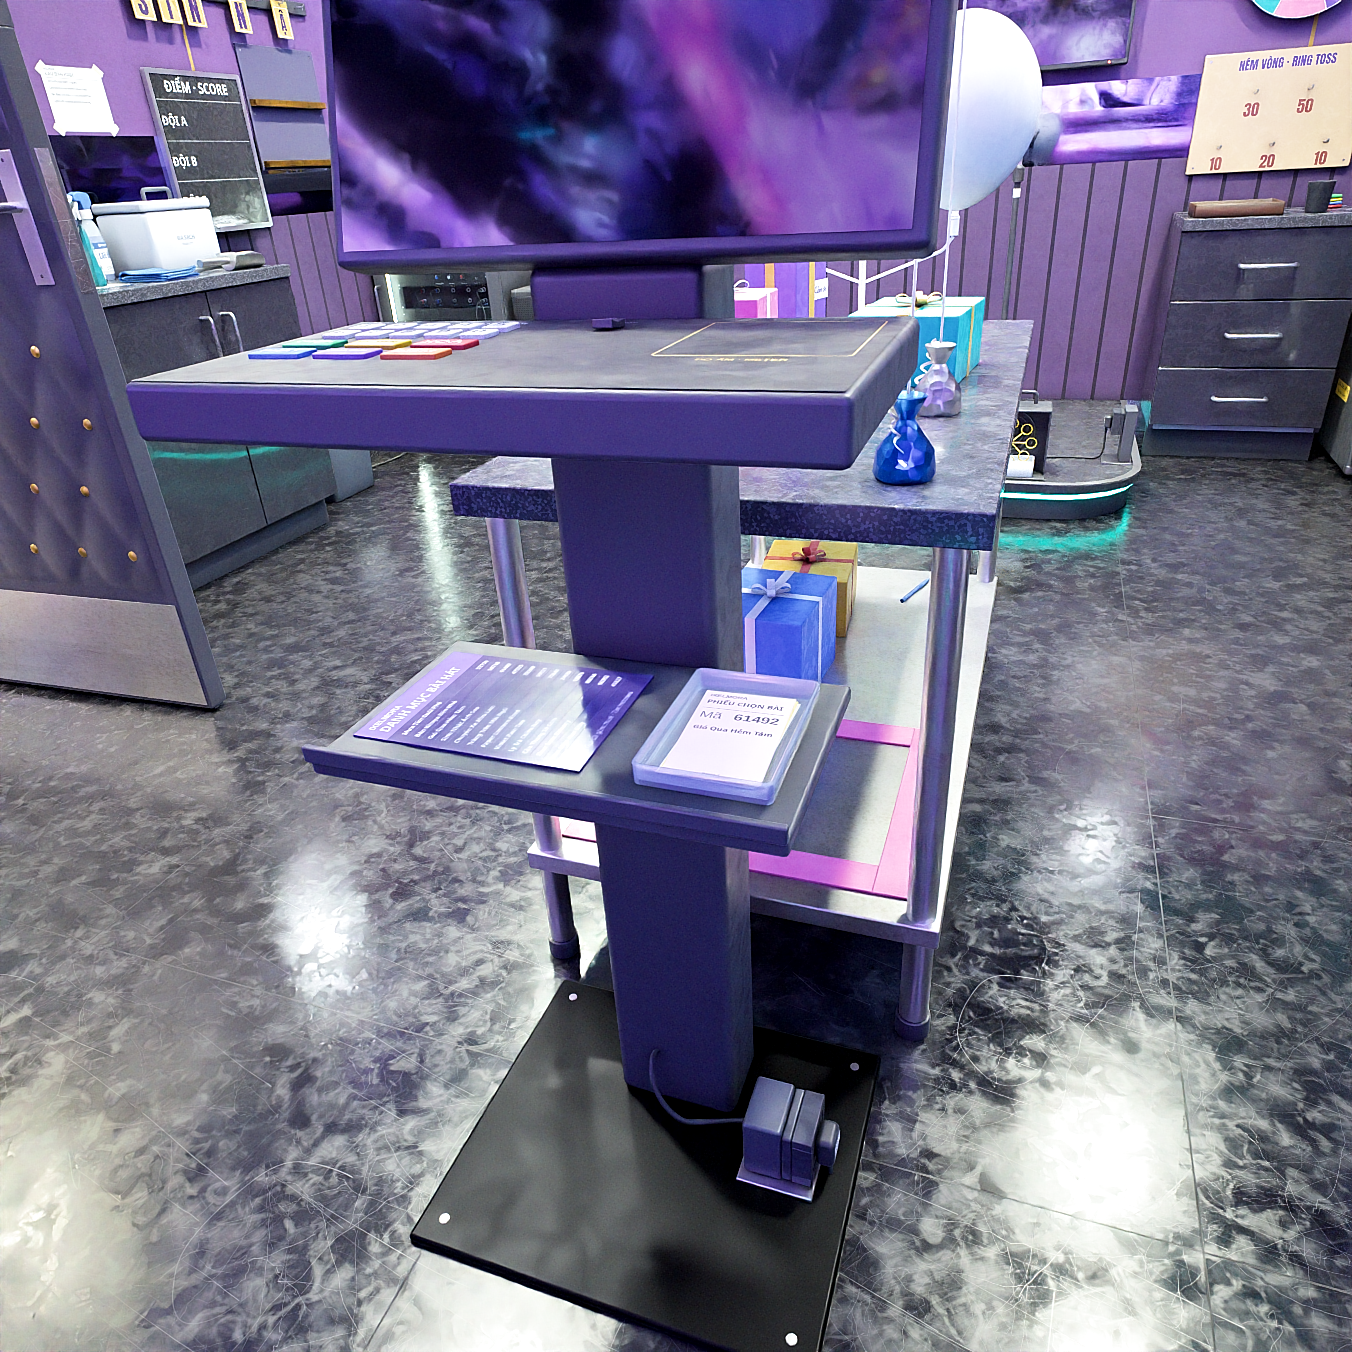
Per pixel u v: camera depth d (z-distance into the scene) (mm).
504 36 706
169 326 2623
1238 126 3302
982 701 2038
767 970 1394
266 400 587
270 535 3158
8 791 1945
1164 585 2512
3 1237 1098
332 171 783
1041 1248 1020
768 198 669
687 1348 953
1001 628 2343
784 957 1415
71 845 1767
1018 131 1492
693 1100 1176
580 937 1477
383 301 4043
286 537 3228
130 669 2205
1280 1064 1204
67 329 1807
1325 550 2658
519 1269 1020
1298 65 3177
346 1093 1246
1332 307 3108
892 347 581
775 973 1388
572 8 685
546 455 539
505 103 718
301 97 3544
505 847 1687
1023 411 2933
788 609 1622
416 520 3369
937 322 1340
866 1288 994
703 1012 1096
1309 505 2982
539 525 3242
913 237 644
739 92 659
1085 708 1989
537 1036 1296
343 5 744
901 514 928
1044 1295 978
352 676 2316
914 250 651
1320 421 3264
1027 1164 1105
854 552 1976
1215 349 3273
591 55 688
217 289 2762
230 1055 1313
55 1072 1304
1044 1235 1032
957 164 1516
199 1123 1219
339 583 2870
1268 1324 942
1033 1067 1221
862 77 631
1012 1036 1265
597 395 512
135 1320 1008
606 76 688
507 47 707
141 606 2096
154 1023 1372
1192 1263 997
